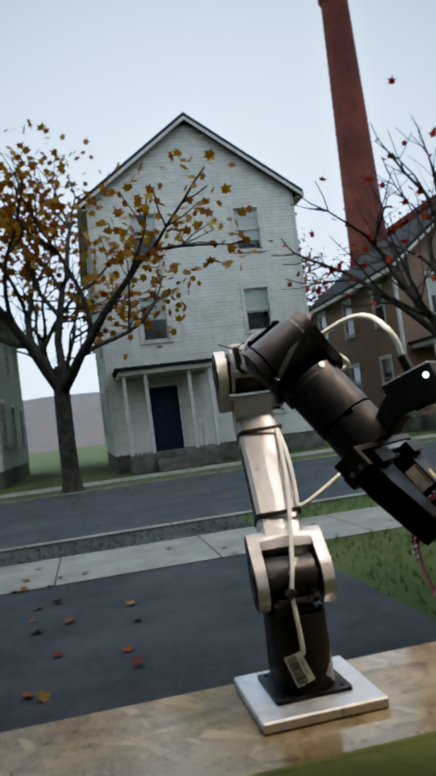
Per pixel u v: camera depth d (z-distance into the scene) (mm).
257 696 771
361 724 698
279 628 761
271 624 772
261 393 913
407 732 669
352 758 631
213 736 713
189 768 653
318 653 755
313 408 626
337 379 628
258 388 908
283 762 642
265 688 785
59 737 759
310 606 763
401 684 783
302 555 783
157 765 667
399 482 561
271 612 799
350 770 611
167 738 722
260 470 858
